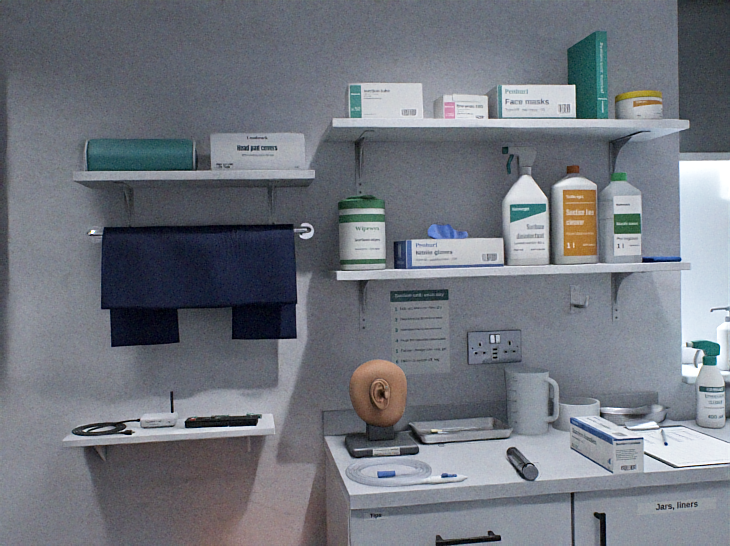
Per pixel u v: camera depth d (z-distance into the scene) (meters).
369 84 1.649
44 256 1.711
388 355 1.844
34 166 1.702
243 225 1.690
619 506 1.461
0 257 1.696
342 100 1.810
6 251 1.698
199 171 1.595
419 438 1.730
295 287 1.686
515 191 1.740
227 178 1.605
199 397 1.774
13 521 1.715
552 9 1.889
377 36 1.820
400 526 1.392
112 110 1.726
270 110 1.784
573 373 1.923
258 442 1.799
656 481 1.448
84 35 1.712
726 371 2.005
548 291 1.906
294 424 1.812
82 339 1.729
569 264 1.762
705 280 2.183
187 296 1.665
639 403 1.934
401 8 1.828
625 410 1.873
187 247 1.654
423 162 1.846
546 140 1.874
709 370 1.865
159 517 1.767
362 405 1.637
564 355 1.918
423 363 1.857
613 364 1.940
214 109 1.763
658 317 1.956
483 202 1.873
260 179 1.620
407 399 1.855
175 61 1.746
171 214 1.753
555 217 1.771
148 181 1.603
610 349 1.937
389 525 1.388
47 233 1.711
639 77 1.931
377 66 1.822
